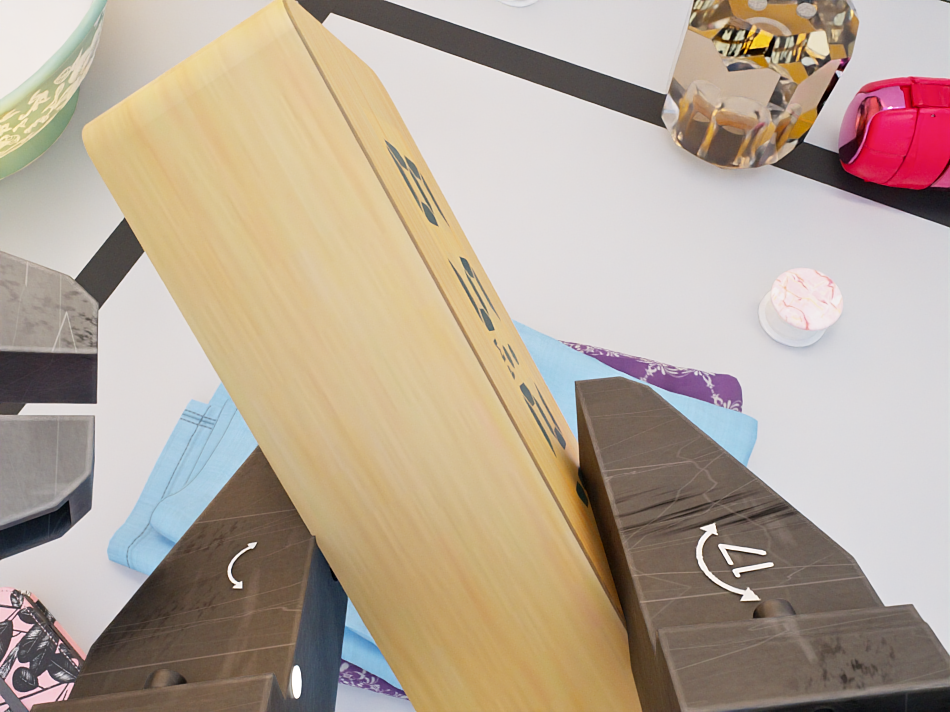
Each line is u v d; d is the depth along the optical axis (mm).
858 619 100
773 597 112
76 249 486
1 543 133
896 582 392
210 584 129
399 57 543
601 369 405
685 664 97
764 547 121
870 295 458
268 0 569
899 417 427
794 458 419
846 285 461
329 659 134
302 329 129
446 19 556
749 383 438
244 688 103
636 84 527
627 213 486
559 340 445
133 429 436
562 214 487
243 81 123
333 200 125
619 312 458
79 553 409
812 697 91
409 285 126
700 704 92
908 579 392
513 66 536
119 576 403
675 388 416
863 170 460
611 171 499
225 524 141
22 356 128
